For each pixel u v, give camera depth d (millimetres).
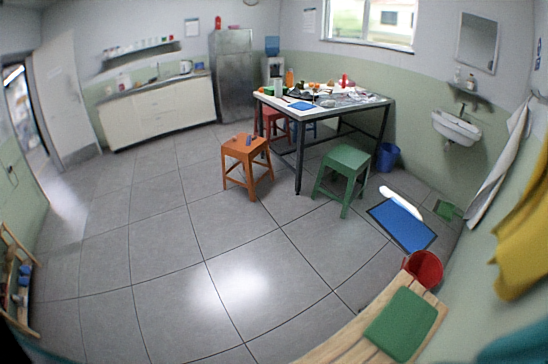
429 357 261
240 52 2406
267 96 1589
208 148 2272
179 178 1765
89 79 1633
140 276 868
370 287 948
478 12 711
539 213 120
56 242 743
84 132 1713
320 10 2192
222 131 2681
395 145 1933
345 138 2595
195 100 2506
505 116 864
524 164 459
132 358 381
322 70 2623
